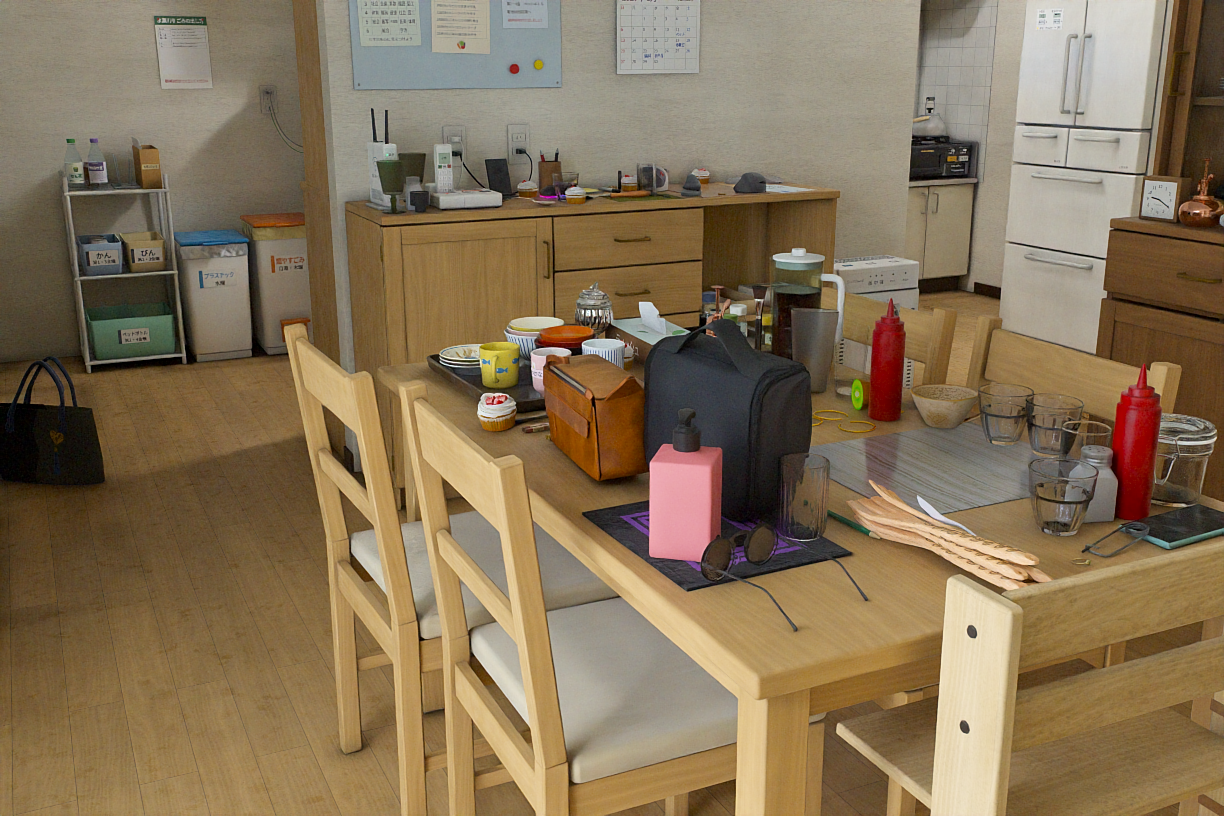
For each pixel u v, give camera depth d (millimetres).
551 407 1935
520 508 1500
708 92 4411
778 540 1581
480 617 2081
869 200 4827
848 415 2146
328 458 2251
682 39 4305
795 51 4524
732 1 4365
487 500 1585
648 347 2462
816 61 4572
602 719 1723
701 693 1793
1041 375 2180
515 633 1613
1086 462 1640
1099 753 1467
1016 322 5963
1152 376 1953
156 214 5837
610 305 2579
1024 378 2217
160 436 4585
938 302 7027
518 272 3790
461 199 3706
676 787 1719
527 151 4163
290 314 5814
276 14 5852
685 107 4386
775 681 1254
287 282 5768
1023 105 5760
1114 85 5280
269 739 2546
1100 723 1326
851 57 4633
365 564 2308
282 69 5922
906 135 4828
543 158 4096
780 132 4579
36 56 5471
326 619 3085
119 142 5694
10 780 2413
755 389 1567
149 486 4050
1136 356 3433
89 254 5404
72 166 5327
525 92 4117
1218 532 1600
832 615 1378
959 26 7165
